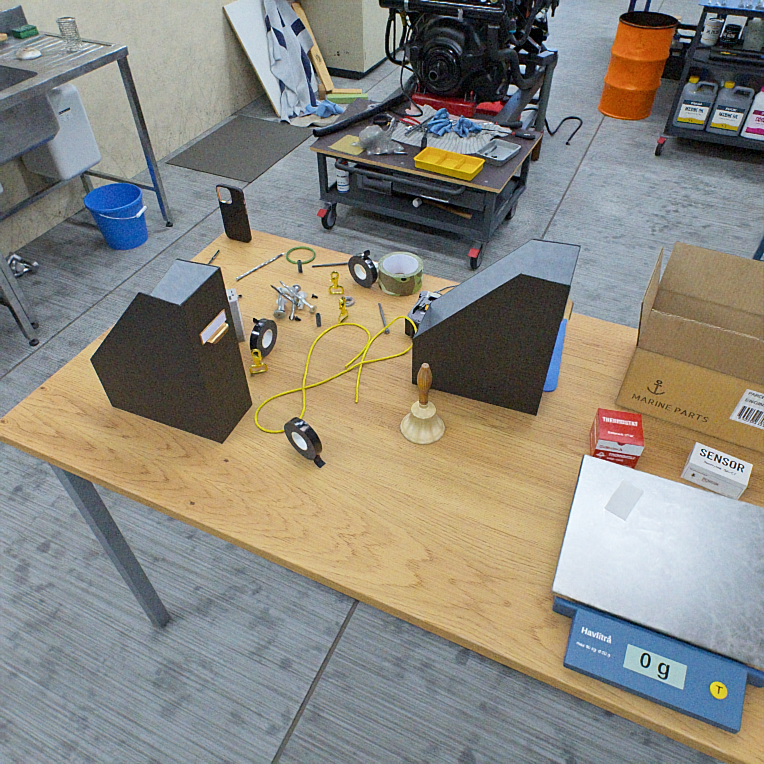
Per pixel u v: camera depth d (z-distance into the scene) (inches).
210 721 63.42
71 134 115.83
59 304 112.89
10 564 76.02
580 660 32.23
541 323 39.15
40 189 126.37
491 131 122.17
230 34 164.29
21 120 96.44
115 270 120.48
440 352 44.38
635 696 31.90
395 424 45.15
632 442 40.54
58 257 123.76
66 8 119.94
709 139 148.66
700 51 146.43
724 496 38.00
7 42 108.39
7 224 122.01
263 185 144.81
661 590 33.67
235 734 62.56
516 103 133.83
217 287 37.99
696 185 144.09
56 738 62.36
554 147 158.72
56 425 45.20
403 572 36.85
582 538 35.95
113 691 65.52
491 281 43.13
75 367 49.57
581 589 33.73
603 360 49.94
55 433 44.65
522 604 35.42
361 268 59.23
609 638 32.48
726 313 45.83
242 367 43.61
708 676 31.16
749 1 131.85
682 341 40.02
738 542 35.73
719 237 128.17
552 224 132.03
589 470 39.42
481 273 42.93
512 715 63.73
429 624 34.78
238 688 65.69
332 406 46.45
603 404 46.50
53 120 101.50
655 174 148.04
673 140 161.45
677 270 45.80
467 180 108.99
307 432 40.73
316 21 186.23
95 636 69.68
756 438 42.52
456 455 43.10
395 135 122.34
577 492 38.23
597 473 39.25
